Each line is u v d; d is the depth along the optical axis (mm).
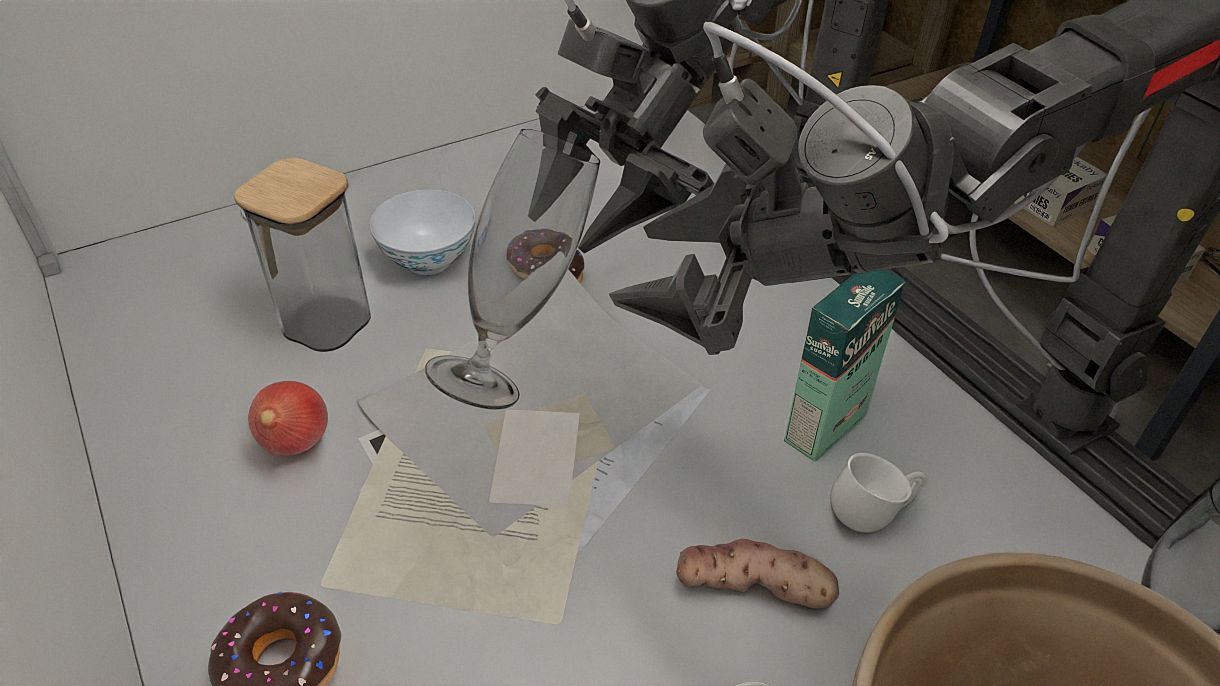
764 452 908
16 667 453
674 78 693
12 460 604
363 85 1184
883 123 486
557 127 712
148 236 1142
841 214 519
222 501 857
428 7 1165
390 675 738
